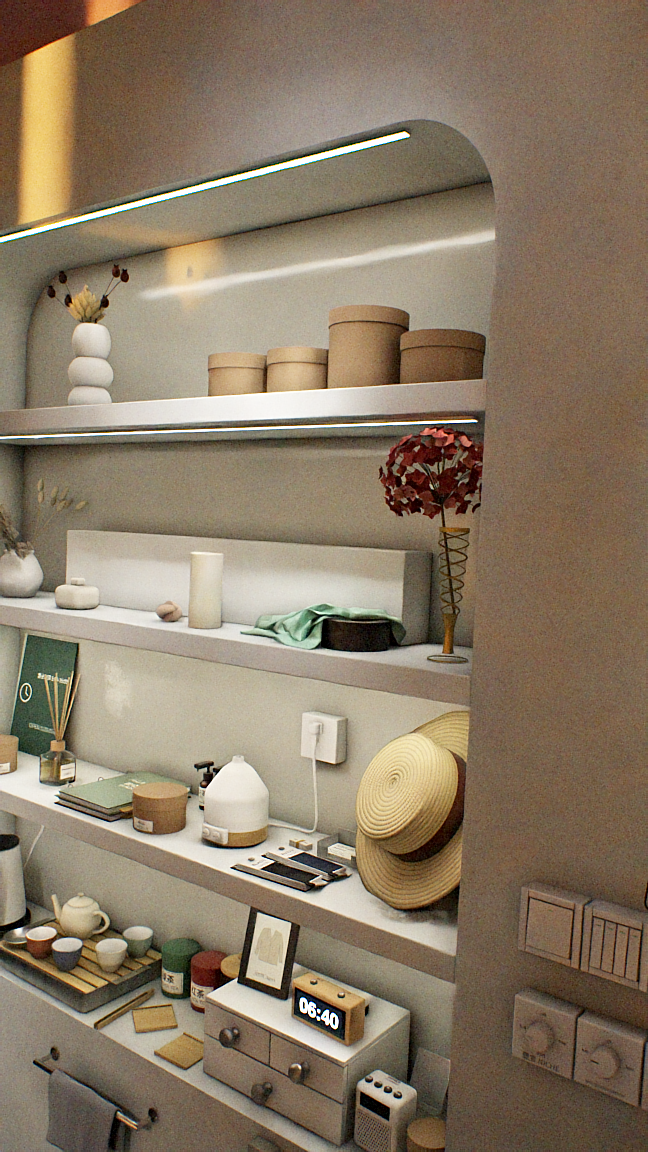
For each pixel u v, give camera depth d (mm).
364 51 1376
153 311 2061
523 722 1242
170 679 2051
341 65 1402
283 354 1559
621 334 1150
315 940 1815
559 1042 1180
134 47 1684
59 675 2265
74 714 2261
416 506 1492
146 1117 1694
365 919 1417
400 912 1448
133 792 1775
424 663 1387
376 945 1394
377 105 1364
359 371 1467
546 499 1216
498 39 1243
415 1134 1424
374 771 1541
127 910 2157
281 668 1497
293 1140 1511
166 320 2036
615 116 1149
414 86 1325
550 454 1211
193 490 1995
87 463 2211
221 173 1575
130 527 2122
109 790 1919
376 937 1394
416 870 1470
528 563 1233
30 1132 1953
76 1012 1871
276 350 1568
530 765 1237
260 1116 1569
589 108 1169
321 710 1794
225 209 1759
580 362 1184
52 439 2118
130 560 1979
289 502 1833
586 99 1171
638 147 1132
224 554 1811
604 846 1177
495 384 1257
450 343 1382
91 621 1788
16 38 2082
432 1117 1467
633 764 1152
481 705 1280
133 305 2101
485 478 1269
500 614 1260
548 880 1225
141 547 1957
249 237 1883
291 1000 1675
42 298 2306
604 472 1167
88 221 1867
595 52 1162
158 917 2092
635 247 1137
